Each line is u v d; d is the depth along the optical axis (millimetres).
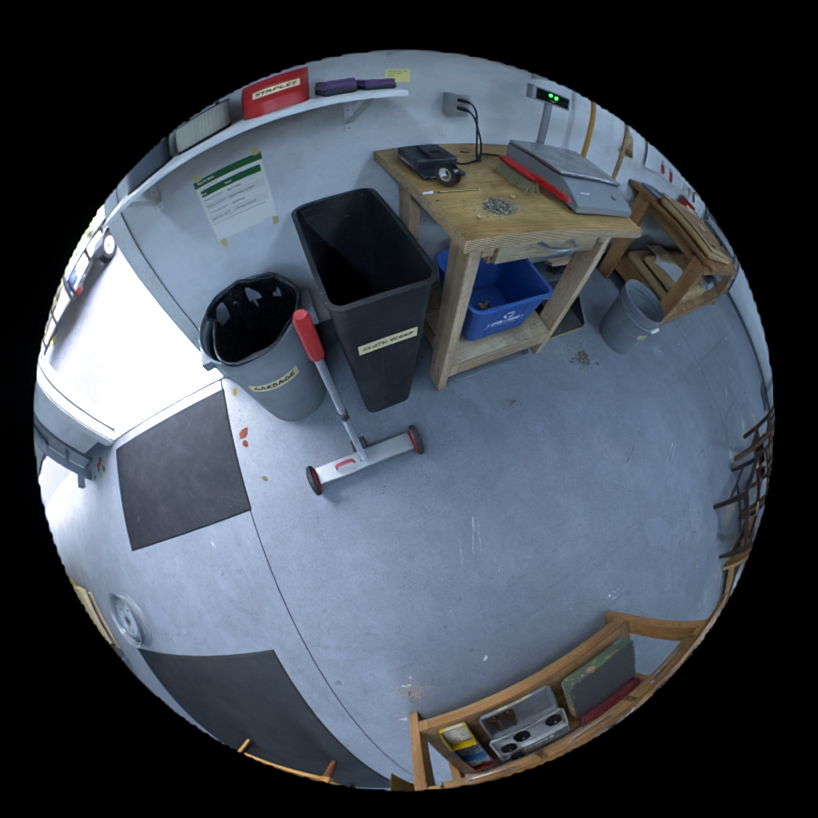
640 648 967
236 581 1141
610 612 1053
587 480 1305
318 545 1214
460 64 353
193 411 1391
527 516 1258
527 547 1214
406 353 1006
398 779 386
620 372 1498
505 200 629
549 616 1104
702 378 1523
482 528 1244
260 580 1151
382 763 776
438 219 621
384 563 1196
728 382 1536
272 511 1254
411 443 1292
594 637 934
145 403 1402
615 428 1390
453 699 974
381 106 558
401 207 918
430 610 1131
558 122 653
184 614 1052
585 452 1349
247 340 1174
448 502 1280
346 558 1200
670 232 1025
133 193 285
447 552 1212
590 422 1399
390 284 1068
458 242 594
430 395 1432
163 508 1222
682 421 1408
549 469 1324
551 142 785
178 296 896
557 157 603
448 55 275
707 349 1623
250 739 744
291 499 1273
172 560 1144
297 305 889
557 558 1193
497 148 774
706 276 1506
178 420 1374
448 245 1287
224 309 975
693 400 1459
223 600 1104
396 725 914
